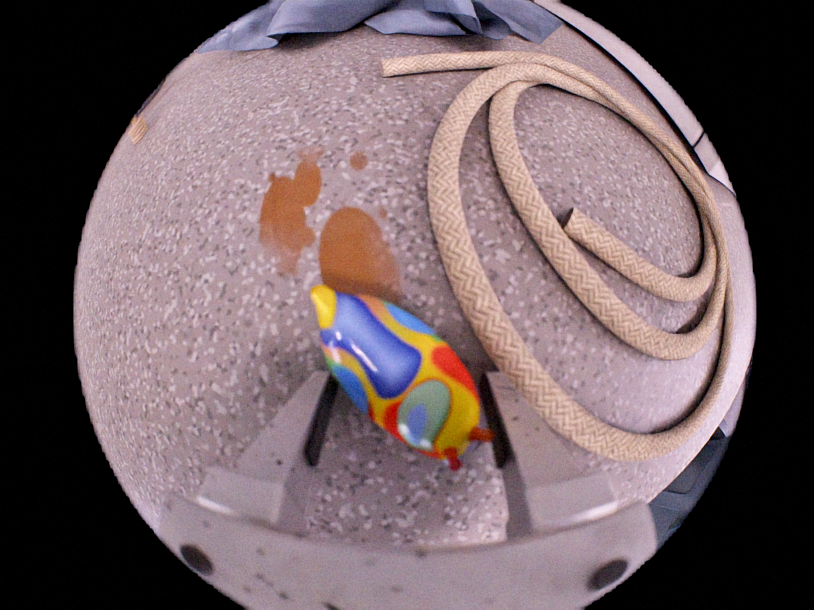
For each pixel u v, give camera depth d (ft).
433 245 0.368
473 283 0.319
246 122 0.408
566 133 0.434
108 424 0.272
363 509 0.296
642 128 0.437
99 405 0.275
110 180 0.386
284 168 0.385
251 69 0.455
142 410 0.294
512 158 0.361
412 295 0.353
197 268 0.346
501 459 0.216
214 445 0.298
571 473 0.175
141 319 0.324
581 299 0.346
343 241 0.361
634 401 0.337
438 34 0.473
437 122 0.416
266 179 0.380
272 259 0.354
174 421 0.299
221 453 0.297
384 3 0.420
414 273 0.359
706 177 0.494
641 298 0.372
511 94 0.400
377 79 0.439
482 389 0.295
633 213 0.406
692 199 0.445
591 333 0.355
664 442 0.288
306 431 0.226
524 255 0.372
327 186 0.380
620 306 0.324
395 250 0.364
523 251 0.373
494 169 0.400
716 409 0.337
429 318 0.348
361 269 0.354
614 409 0.334
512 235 0.377
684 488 1.514
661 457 0.318
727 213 0.478
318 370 0.329
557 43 0.557
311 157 0.388
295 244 0.358
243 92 0.431
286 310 0.341
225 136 0.400
